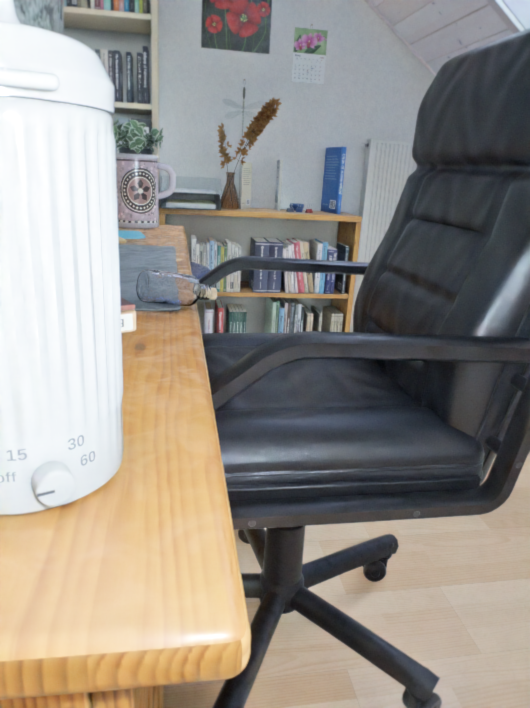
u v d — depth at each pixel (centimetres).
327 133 257.3
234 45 237.6
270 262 113.0
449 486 73.6
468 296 74.4
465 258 78.6
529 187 69.1
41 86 19.8
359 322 109.9
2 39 19.7
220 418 72.6
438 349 62.3
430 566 133.5
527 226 68.3
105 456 28.3
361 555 119.1
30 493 25.6
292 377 92.7
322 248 247.1
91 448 27.1
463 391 73.4
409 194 102.9
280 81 246.3
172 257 101.9
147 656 19.7
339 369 97.1
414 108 259.8
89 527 25.6
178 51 235.6
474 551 139.8
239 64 241.2
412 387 85.5
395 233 104.3
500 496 71.2
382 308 98.2
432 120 95.2
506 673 104.6
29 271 22.5
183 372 45.8
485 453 76.8
